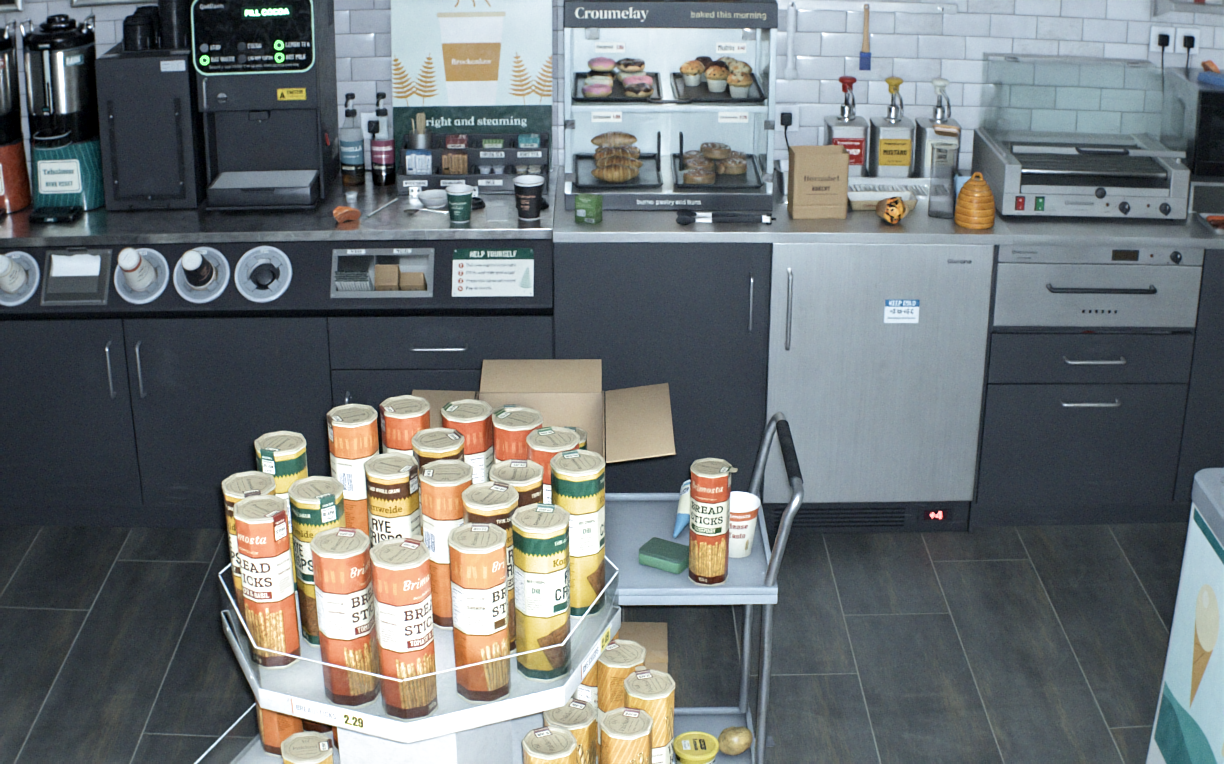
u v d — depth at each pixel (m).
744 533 3.340
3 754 3.907
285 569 2.291
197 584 4.750
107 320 4.752
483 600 2.200
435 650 2.390
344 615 2.188
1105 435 4.940
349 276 4.591
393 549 2.175
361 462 2.569
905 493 4.999
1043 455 4.960
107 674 4.281
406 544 2.188
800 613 4.636
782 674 4.343
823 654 4.434
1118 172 4.806
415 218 4.790
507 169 5.091
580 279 4.733
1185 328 4.836
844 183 4.763
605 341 4.803
